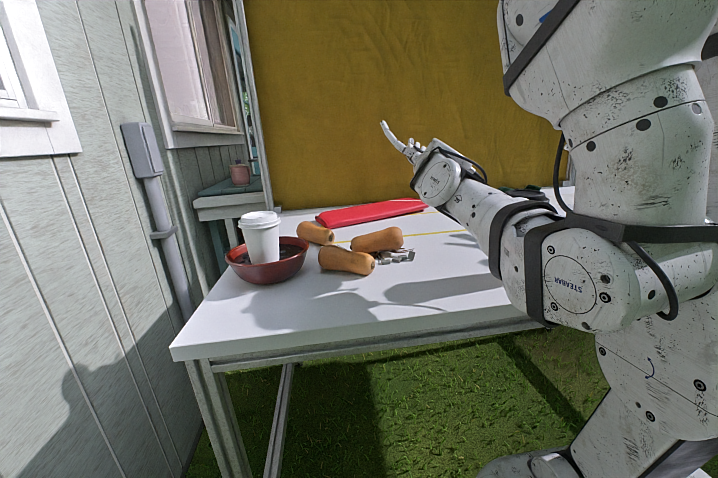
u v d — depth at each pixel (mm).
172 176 1211
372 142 1283
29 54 607
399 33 1174
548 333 1628
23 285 561
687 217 220
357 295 576
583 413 1161
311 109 1216
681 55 197
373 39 1160
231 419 560
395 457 1056
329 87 1193
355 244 739
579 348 1501
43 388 576
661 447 394
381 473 1008
